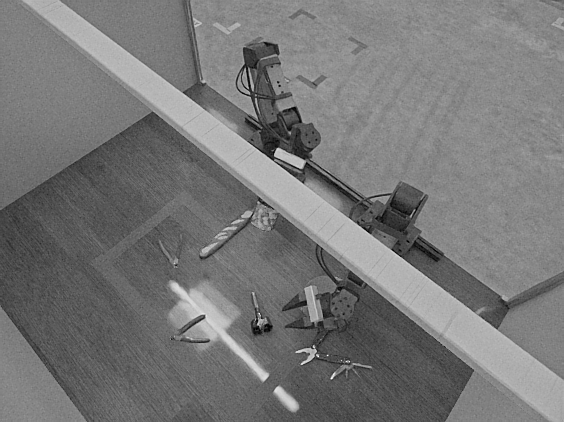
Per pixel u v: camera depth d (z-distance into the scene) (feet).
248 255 4.101
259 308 3.809
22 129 3.877
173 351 3.563
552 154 8.179
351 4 10.782
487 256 6.846
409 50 9.817
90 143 4.653
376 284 1.082
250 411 3.334
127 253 4.053
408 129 8.376
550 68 9.686
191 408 3.327
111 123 4.713
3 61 3.359
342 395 3.433
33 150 4.117
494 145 8.241
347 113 8.549
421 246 4.158
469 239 7.011
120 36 4.082
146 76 1.470
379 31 10.182
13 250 4.015
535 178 7.819
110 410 3.293
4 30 3.220
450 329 1.015
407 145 8.133
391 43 9.936
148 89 1.433
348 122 8.407
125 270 3.954
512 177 7.806
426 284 1.078
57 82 3.857
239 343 3.627
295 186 1.233
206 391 3.402
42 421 2.570
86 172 4.570
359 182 7.574
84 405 3.304
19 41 3.359
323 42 9.835
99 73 4.161
